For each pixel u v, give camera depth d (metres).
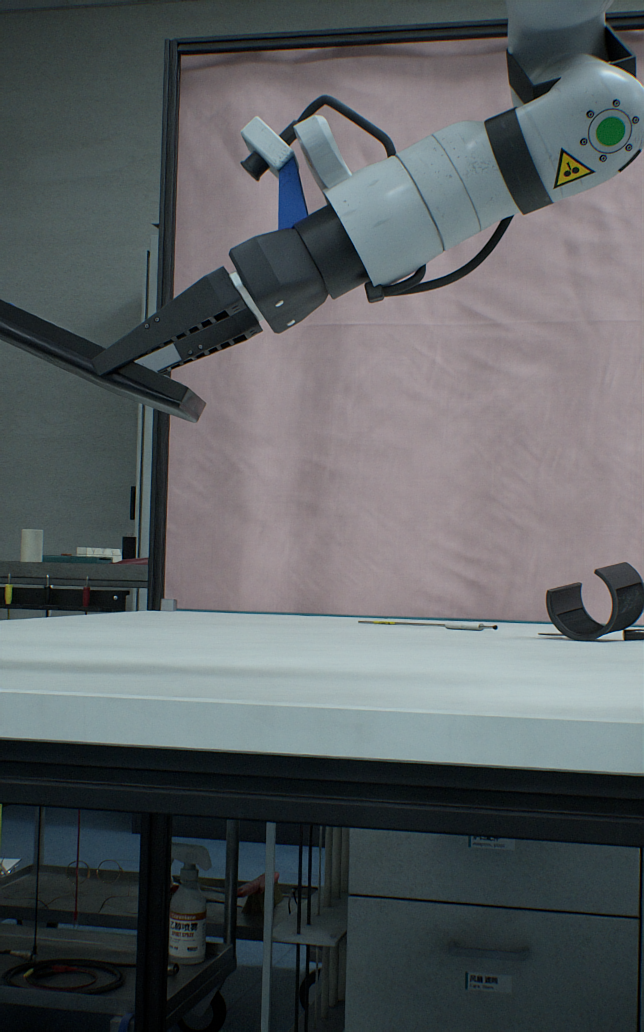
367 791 0.756
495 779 0.733
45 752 0.789
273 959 3.273
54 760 0.788
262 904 3.052
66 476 5.569
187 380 2.167
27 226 5.655
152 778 0.783
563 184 0.920
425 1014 2.206
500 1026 2.180
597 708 0.764
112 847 4.506
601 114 0.893
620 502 1.996
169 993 2.478
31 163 5.663
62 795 0.786
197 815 0.768
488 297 2.066
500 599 2.042
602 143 0.901
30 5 5.642
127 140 5.574
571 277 2.030
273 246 0.912
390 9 5.357
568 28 0.926
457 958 2.199
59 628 1.497
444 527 2.071
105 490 5.530
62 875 3.376
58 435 5.585
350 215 0.916
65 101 5.642
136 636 1.378
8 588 2.389
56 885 3.277
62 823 4.893
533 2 0.884
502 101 2.070
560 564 2.016
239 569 2.118
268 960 2.247
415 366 2.083
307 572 2.106
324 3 5.417
